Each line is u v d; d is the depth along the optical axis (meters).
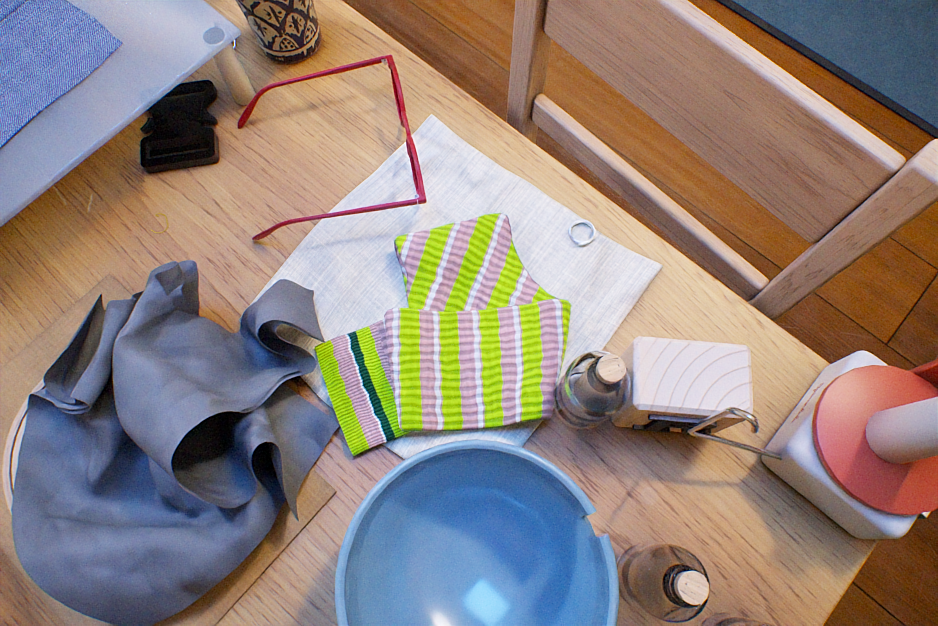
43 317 0.477
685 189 1.364
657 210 0.691
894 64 1.453
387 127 0.527
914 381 0.395
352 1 1.539
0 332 0.473
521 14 0.622
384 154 0.519
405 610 0.395
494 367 0.443
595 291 0.476
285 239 0.495
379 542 0.389
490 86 1.455
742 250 1.316
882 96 1.428
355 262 0.486
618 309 0.470
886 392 0.393
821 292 1.285
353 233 0.493
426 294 0.461
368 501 0.349
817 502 0.414
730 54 0.479
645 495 0.431
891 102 1.422
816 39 1.479
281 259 0.490
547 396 0.423
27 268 0.490
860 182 0.469
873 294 1.282
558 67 1.470
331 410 0.452
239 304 0.478
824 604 0.408
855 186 0.475
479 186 0.506
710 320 0.470
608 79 0.603
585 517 0.375
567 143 0.735
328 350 0.457
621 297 0.473
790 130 0.485
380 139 0.523
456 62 1.477
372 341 0.461
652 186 0.688
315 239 0.492
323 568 0.418
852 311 1.271
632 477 0.434
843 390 0.394
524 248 0.489
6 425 0.447
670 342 0.392
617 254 0.485
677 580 0.323
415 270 0.463
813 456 0.389
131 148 0.523
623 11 0.529
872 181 0.461
